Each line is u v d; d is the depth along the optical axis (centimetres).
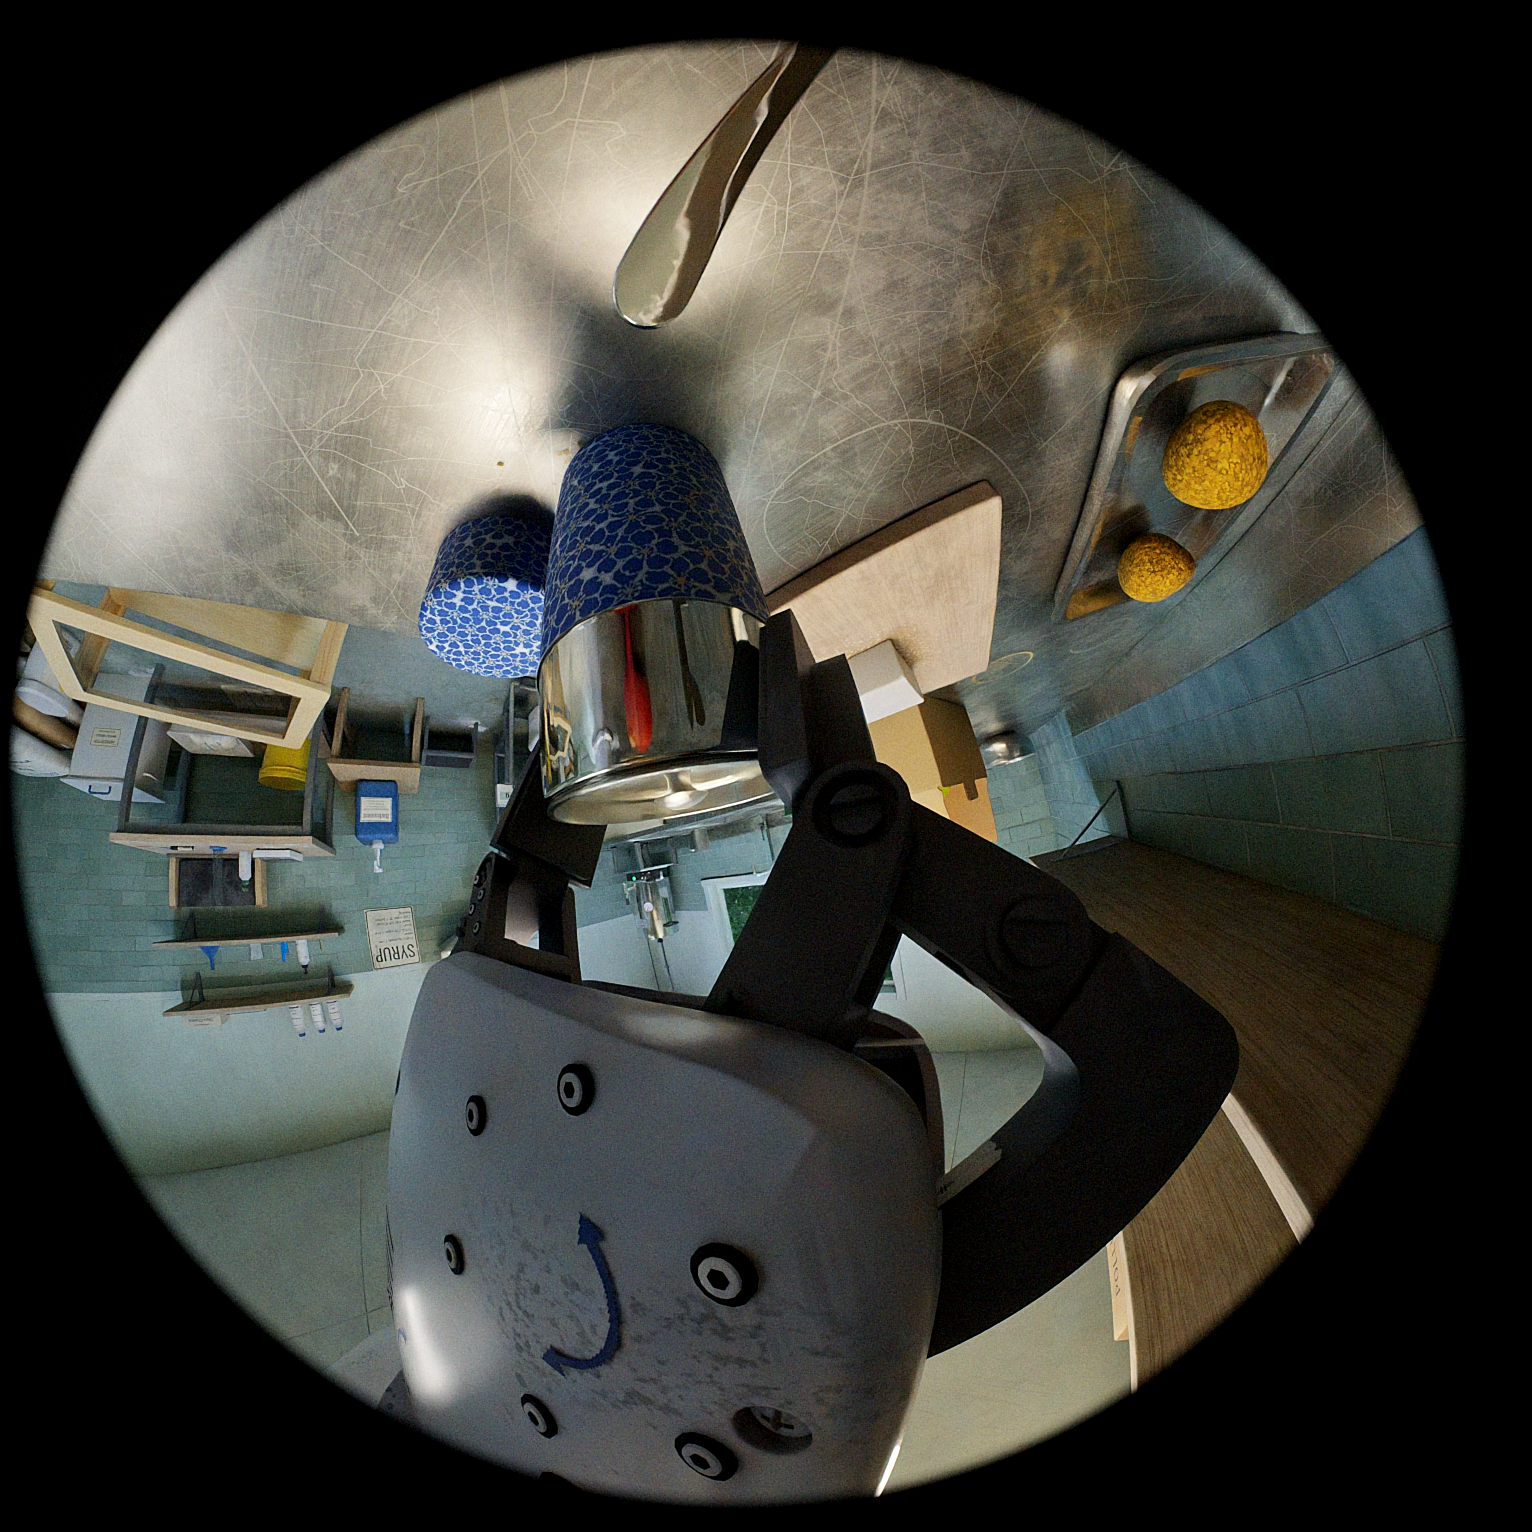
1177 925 18.5
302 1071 54.3
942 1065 117.8
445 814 172.9
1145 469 6.9
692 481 7.3
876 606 18.4
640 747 5.1
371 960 110.2
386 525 7.1
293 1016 59.9
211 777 55.4
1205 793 23.2
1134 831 46.2
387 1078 88.9
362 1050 85.8
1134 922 24.2
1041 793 116.1
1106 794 58.0
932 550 13.8
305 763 90.1
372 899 122.2
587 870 9.0
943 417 7.8
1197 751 23.9
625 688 5.4
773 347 5.7
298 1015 62.3
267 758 71.7
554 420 6.6
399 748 155.6
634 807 10.8
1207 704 20.2
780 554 15.2
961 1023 125.3
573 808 8.5
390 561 8.5
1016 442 8.2
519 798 7.8
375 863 107.1
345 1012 87.7
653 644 5.6
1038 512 12.0
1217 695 18.1
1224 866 19.3
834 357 6.0
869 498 12.1
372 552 7.7
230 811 63.4
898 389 7.0
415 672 117.1
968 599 18.2
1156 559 10.4
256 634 45.7
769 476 10.7
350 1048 81.1
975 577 16.0
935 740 38.1
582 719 5.4
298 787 92.5
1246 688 13.2
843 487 11.5
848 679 5.2
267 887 74.1
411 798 156.7
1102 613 22.7
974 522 11.7
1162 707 30.3
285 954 71.0
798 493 11.7
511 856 7.6
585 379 5.7
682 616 5.8
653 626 5.7
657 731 5.2
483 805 196.0
